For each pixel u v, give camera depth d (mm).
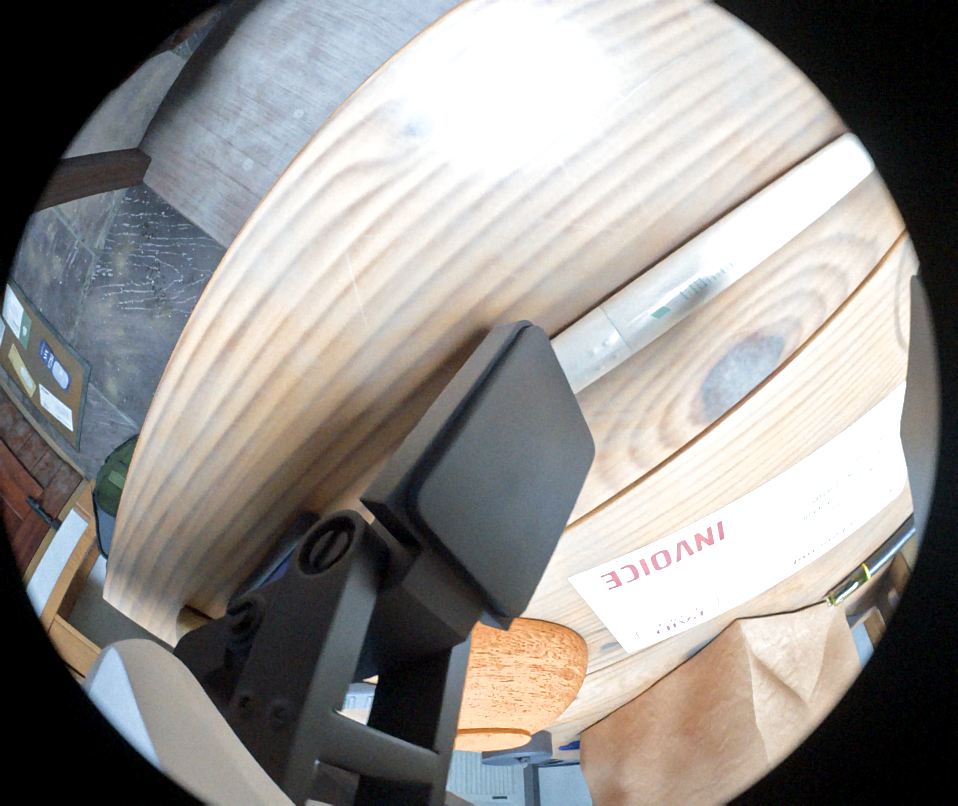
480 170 88
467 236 97
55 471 1086
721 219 86
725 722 169
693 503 146
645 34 64
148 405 1013
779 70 61
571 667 180
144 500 149
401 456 52
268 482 139
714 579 177
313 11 236
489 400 57
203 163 315
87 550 815
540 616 187
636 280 96
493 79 75
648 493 142
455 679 51
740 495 146
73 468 1169
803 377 116
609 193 90
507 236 97
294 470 136
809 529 162
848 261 91
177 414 124
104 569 1048
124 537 168
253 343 111
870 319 101
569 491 72
